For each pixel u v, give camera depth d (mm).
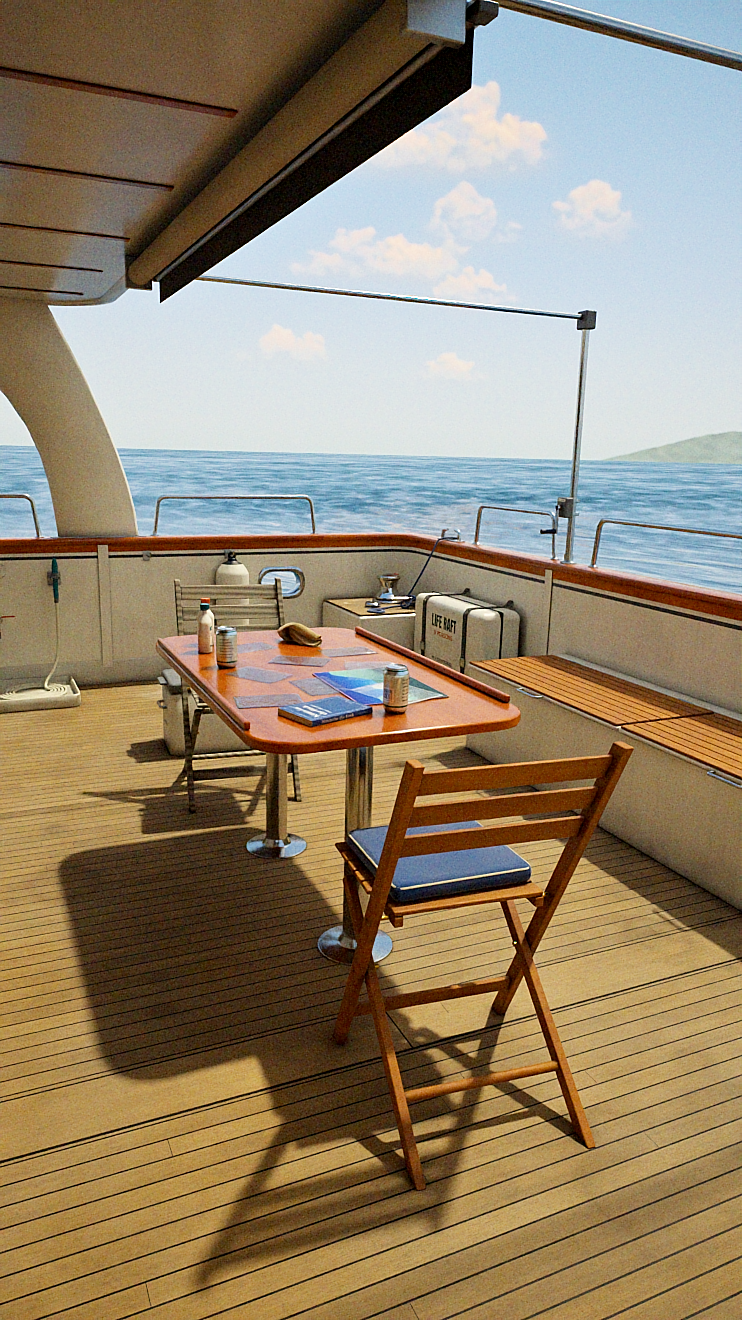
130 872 3002
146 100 1841
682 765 3031
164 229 2943
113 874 2985
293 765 3675
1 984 2361
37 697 4809
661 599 3851
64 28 1547
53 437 4851
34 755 4114
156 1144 1831
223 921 2705
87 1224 1638
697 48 1455
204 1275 1543
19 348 4533
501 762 4085
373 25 1379
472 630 4765
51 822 3385
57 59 1671
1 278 3881
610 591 4158
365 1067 2077
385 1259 1582
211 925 2680
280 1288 1522
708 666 3637
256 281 3580
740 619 3464
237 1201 1697
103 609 5290
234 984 2387
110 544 5231
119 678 5420
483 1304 1503
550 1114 1943
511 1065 2096
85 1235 1615
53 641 5221
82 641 5289
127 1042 2143
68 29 1550
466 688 2577
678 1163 1816
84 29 1548
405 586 6029
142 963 2473
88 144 2136
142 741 4349
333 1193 1721
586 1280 1552
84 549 5177
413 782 1585
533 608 4737
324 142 1856
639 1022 2269
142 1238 1612
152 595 5400
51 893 2848
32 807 3521
